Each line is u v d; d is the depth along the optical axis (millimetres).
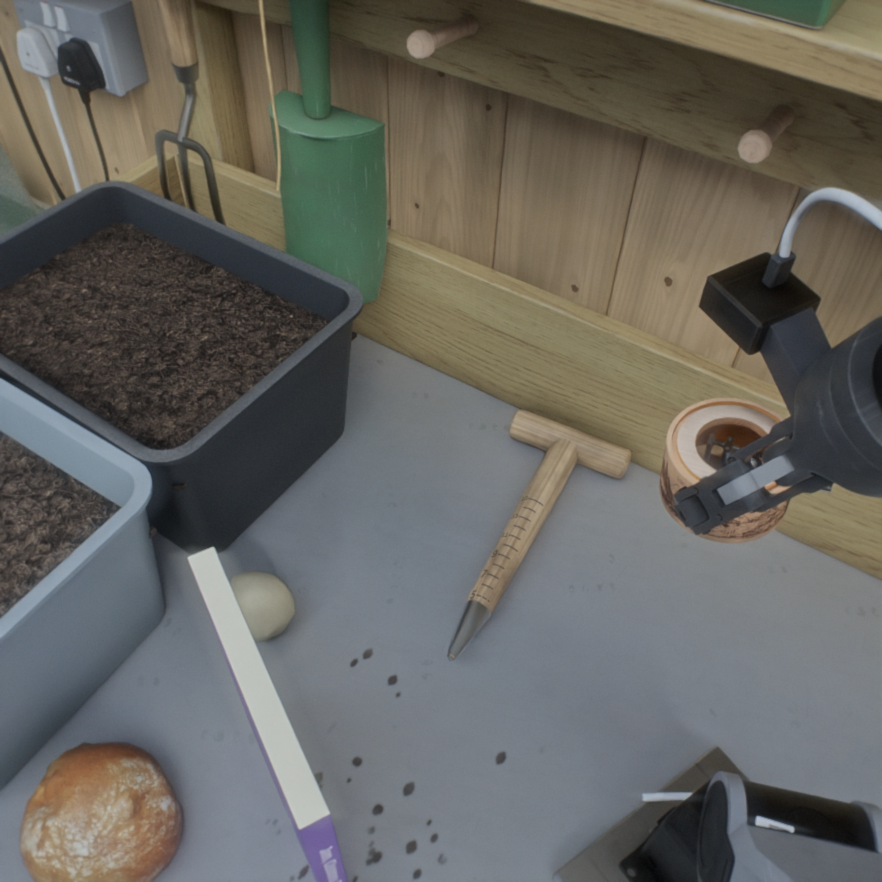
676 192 643
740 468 383
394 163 788
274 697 377
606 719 599
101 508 582
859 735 593
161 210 758
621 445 758
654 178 646
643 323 743
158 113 938
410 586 671
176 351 676
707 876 404
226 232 727
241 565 680
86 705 595
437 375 837
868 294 606
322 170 673
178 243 772
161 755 572
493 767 574
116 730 583
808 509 680
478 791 562
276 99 686
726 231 640
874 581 683
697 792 469
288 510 719
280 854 531
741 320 405
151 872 499
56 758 531
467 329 776
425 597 664
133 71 886
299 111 672
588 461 743
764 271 417
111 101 973
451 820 549
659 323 733
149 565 582
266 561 683
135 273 747
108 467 555
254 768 569
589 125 648
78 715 590
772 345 402
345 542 698
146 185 842
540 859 533
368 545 697
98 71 865
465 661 628
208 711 595
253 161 899
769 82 486
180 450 556
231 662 388
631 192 668
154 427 623
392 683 614
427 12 586
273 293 731
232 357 675
